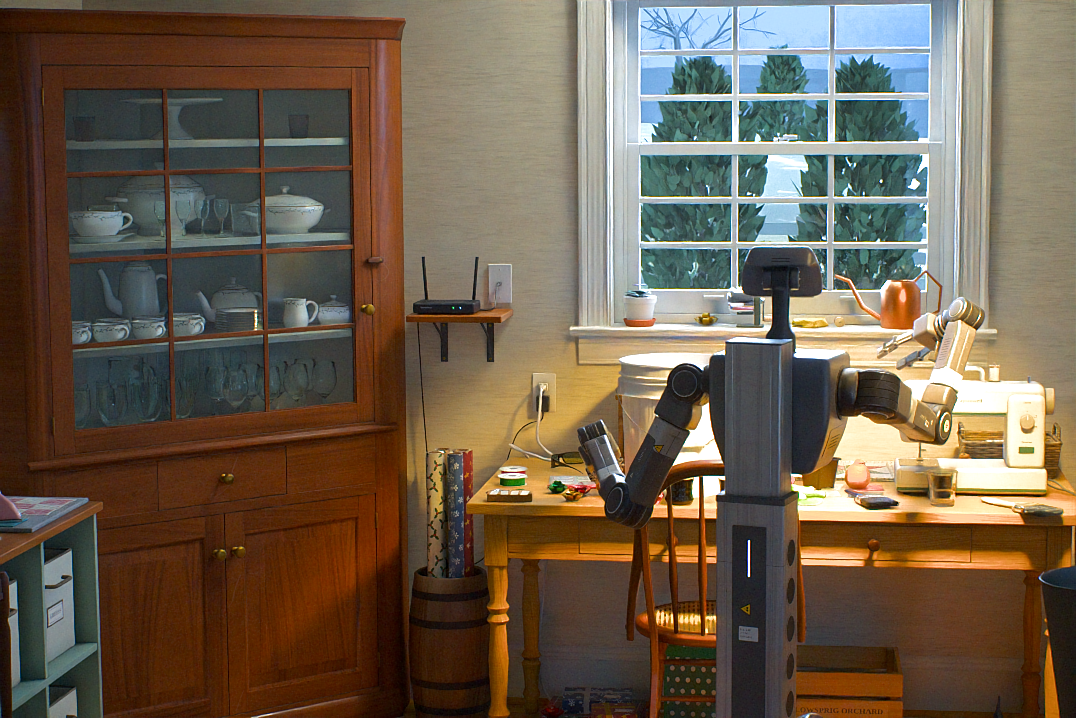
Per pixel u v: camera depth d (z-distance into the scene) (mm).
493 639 5540
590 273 6120
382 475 6069
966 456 5694
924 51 6042
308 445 5909
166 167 5566
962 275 5974
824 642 6161
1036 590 5932
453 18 6101
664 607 5593
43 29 5307
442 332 6209
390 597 6124
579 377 6172
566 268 6140
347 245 5931
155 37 5511
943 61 5996
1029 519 5257
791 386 4683
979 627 6092
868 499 5360
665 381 5461
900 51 6052
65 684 5336
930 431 4945
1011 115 5911
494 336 6193
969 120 5918
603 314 6132
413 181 6173
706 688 5969
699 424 5485
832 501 5444
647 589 5287
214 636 5780
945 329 5163
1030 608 5937
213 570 5760
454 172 6153
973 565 5336
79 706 5338
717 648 4722
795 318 6082
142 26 5469
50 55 5338
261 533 5851
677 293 6187
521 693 6291
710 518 5371
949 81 6000
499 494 5470
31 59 5308
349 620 6050
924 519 5294
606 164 6077
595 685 6256
